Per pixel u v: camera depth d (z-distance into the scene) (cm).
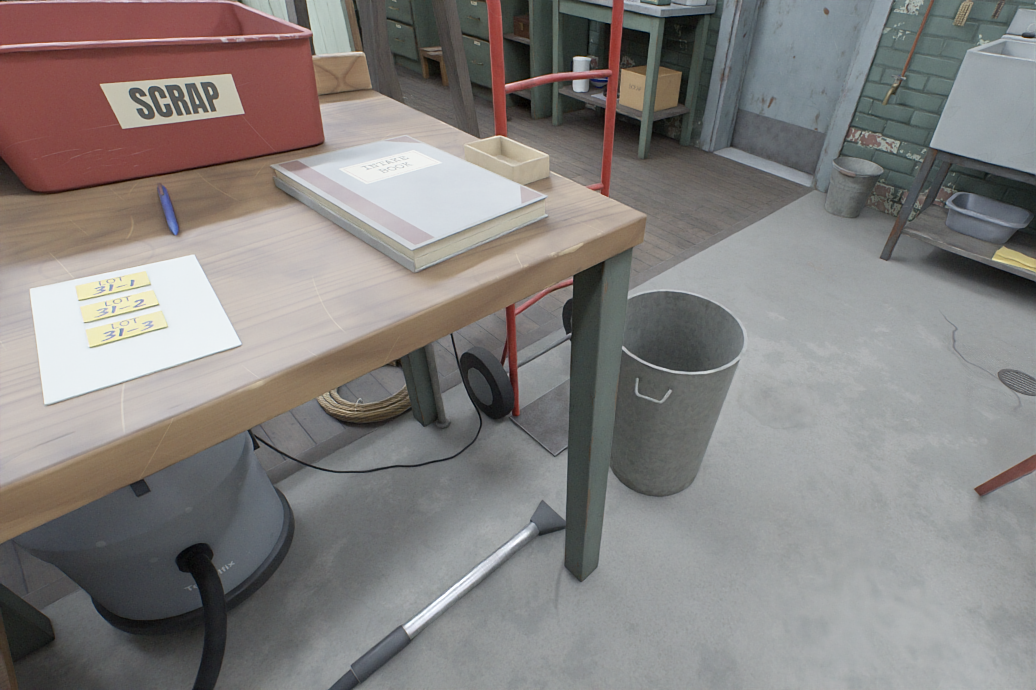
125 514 85.1
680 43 344.9
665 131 382.0
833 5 294.5
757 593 122.7
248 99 68.8
